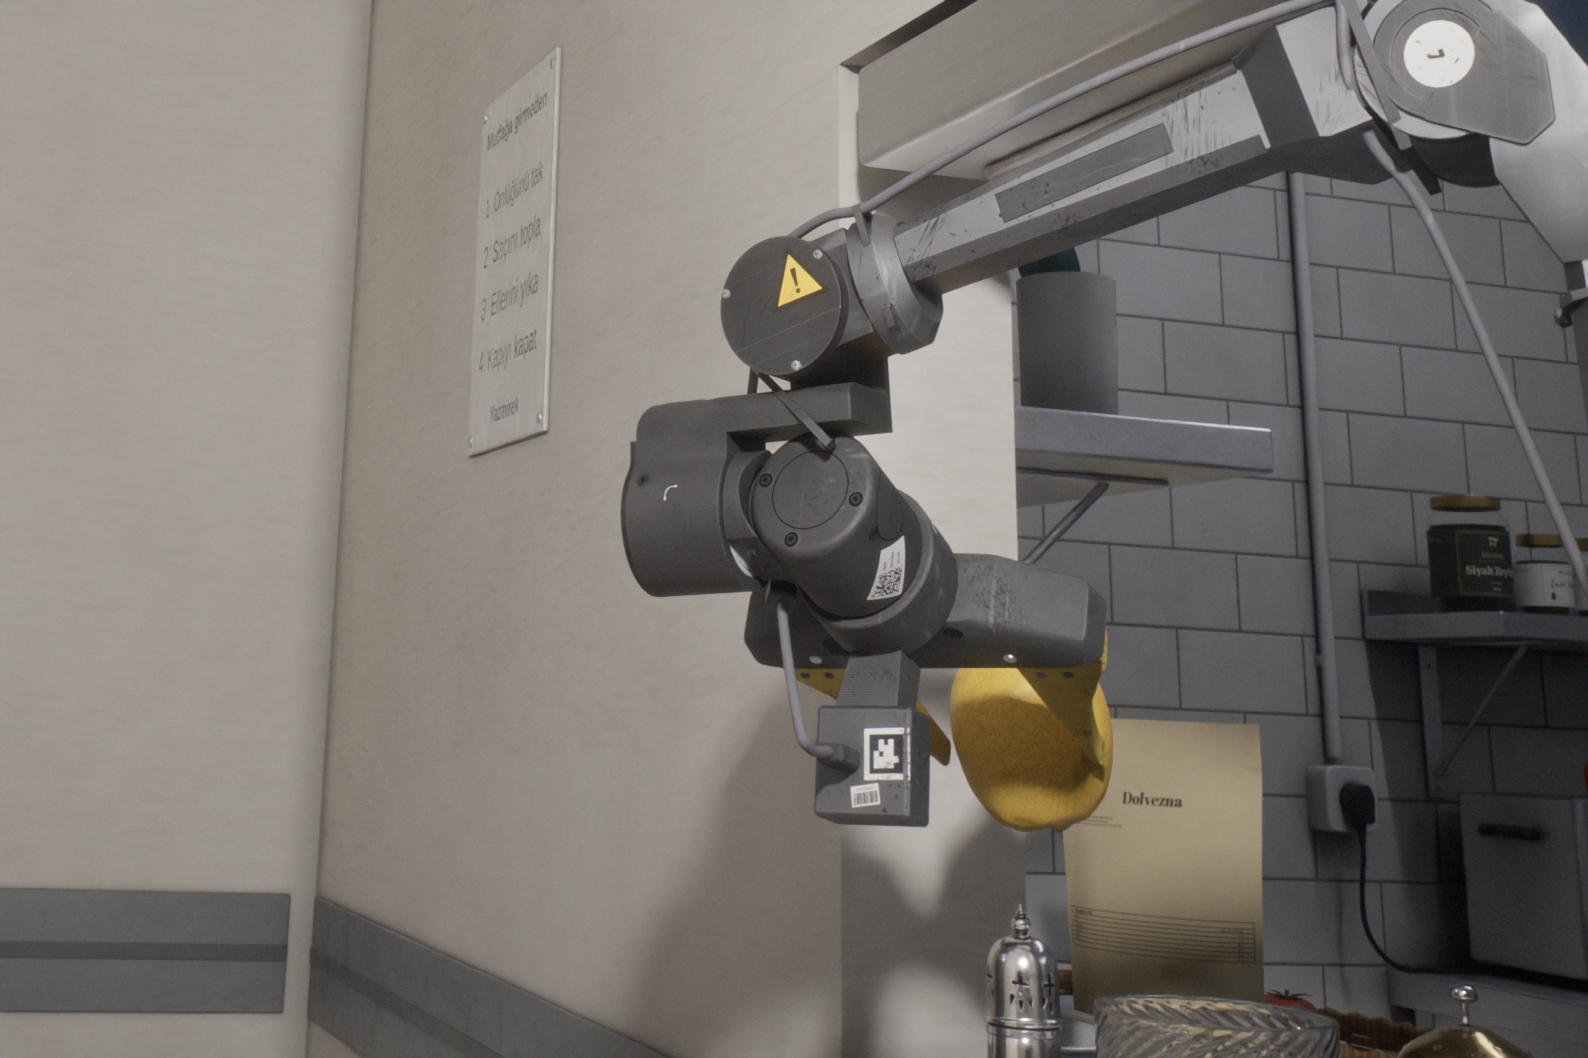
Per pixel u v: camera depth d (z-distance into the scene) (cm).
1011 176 85.5
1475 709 299.5
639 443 91.2
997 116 117.6
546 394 185.3
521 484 190.1
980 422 132.8
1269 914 282.0
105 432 253.2
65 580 247.5
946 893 124.2
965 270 86.8
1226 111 81.3
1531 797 275.0
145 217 261.4
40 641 244.9
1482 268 319.8
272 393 260.4
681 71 163.8
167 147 264.5
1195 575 291.8
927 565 88.3
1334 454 303.5
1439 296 316.1
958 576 90.7
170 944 240.0
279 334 262.6
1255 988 181.8
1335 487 302.2
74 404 253.0
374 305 254.6
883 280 86.3
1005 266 87.4
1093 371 152.6
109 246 259.1
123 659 247.1
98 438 252.8
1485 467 310.7
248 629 252.2
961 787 126.2
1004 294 135.7
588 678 167.2
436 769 205.0
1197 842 186.1
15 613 244.9
